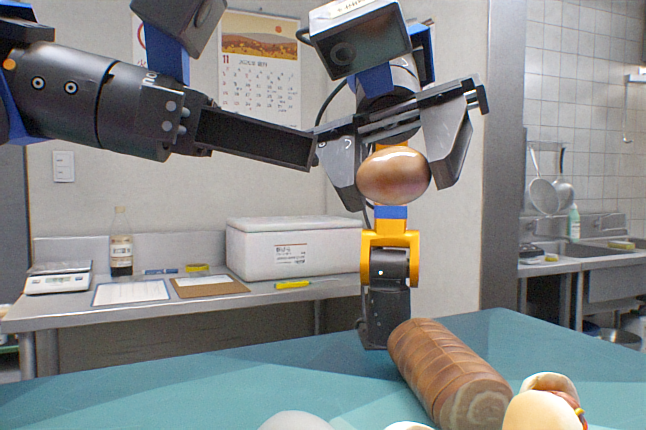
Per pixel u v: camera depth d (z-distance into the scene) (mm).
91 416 509
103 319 1301
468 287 1319
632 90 3070
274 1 2046
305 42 568
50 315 1248
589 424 493
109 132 274
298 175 2152
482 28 1238
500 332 793
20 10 298
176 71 284
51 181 1749
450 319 867
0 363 2908
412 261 702
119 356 1892
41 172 1733
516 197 1287
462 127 347
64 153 1753
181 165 1936
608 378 608
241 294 1479
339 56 341
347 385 588
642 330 2543
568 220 2752
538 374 241
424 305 1514
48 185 1746
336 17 326
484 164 1238
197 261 1939
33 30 268
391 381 599
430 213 1470
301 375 618
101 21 1778
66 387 580
